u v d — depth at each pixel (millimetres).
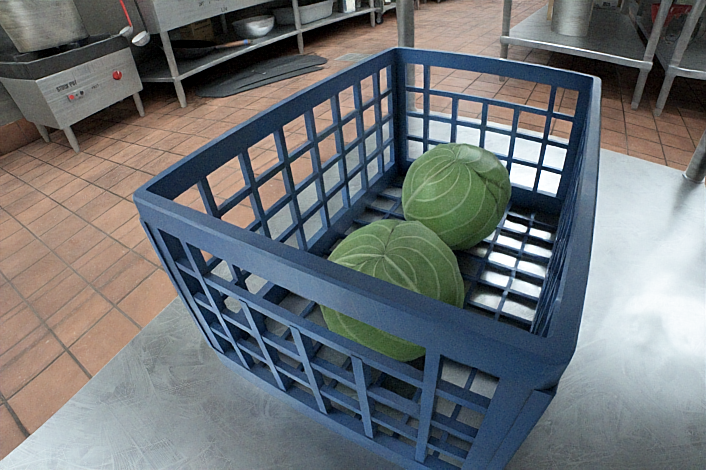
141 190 282
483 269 520
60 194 1338
